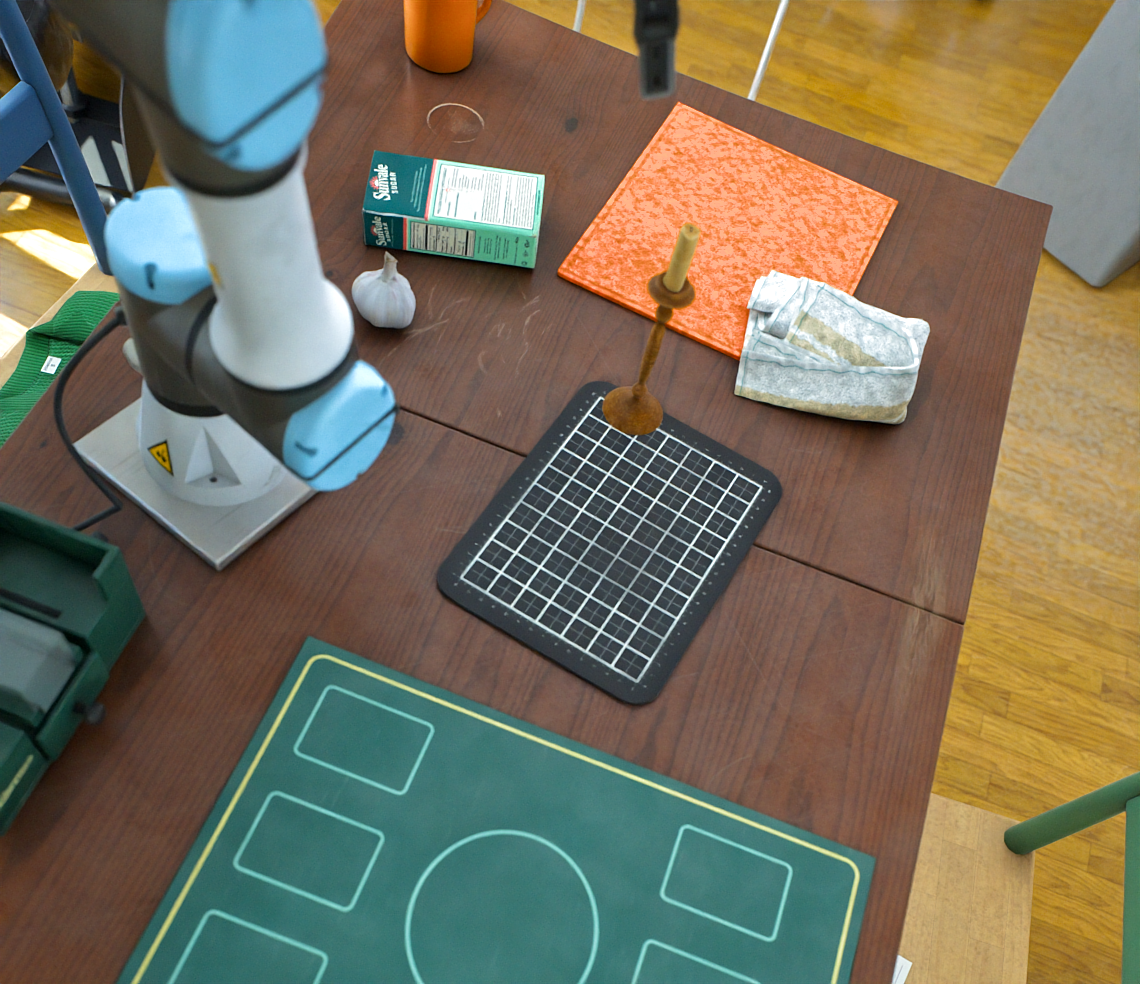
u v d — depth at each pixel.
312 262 0.555
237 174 0.471
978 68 2.490
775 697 0.826
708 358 0.970
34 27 1.274
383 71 1.073
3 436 1.134
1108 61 2.031
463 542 0.842
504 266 0.982
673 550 0.868
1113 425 2.080
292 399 0.616
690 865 0.753
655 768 0.785
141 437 0.788
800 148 1.117
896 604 0.881
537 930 0.717
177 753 0.737
